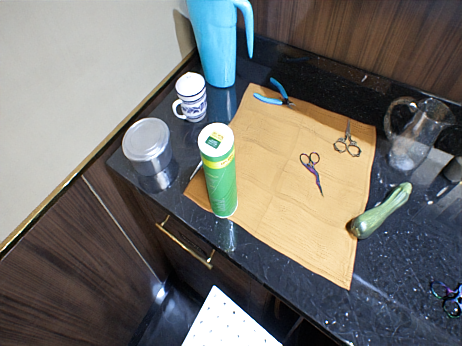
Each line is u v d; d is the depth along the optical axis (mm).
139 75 706
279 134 673
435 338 415
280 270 485
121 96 674
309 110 717
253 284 604
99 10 548
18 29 434
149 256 1050
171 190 595
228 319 494
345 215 539
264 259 498
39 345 683
